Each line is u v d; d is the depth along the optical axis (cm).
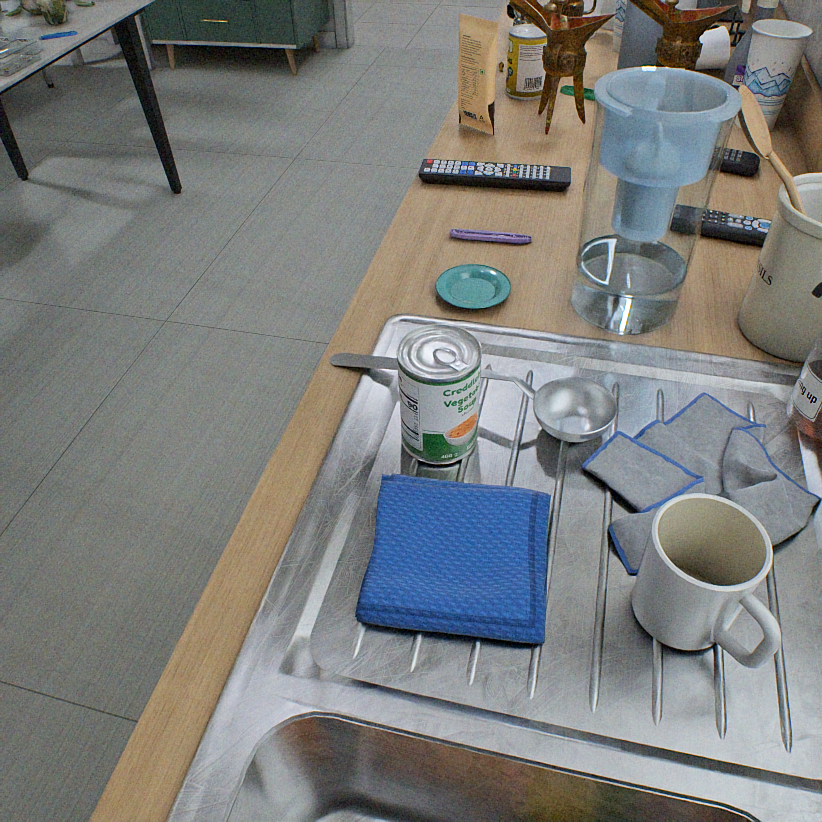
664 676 51.6
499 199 101.3
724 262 88.6
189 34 379.6
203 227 273.0
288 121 342.3
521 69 123.4
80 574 163.3
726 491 62.6
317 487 64.3
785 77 108.5
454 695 51.1
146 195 293.4
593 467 64.9
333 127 335.4
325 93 366.5
